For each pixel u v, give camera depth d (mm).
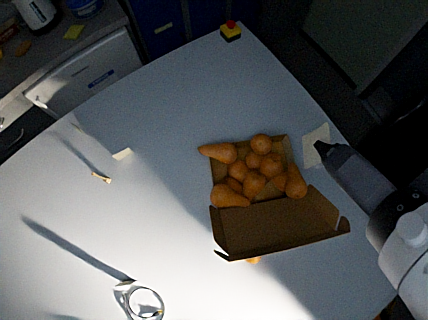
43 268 664
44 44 775
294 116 826
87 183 755
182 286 664
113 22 790
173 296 654
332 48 1685
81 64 859
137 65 1079
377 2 1093
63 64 813
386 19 1114
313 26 1714
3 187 746
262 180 643
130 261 683
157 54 1297
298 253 691
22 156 784
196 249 697
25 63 749
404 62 1202
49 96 875
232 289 661
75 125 820
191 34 1310
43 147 795
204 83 865
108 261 681
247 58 901
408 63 1179
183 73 880
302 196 633
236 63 893
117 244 698
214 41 929
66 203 734
